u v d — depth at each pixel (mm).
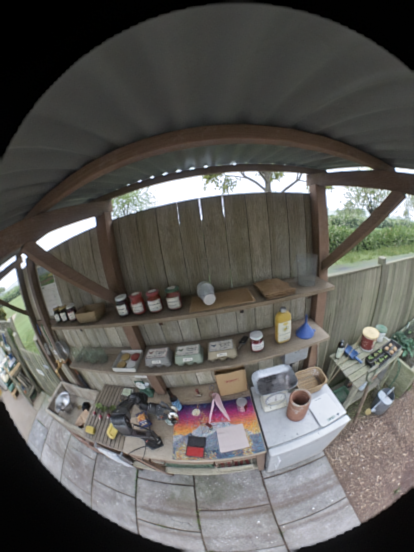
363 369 1016
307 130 287
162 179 678
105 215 618
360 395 1168
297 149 465
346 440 909
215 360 784
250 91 157
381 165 340
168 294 695
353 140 278
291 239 896
